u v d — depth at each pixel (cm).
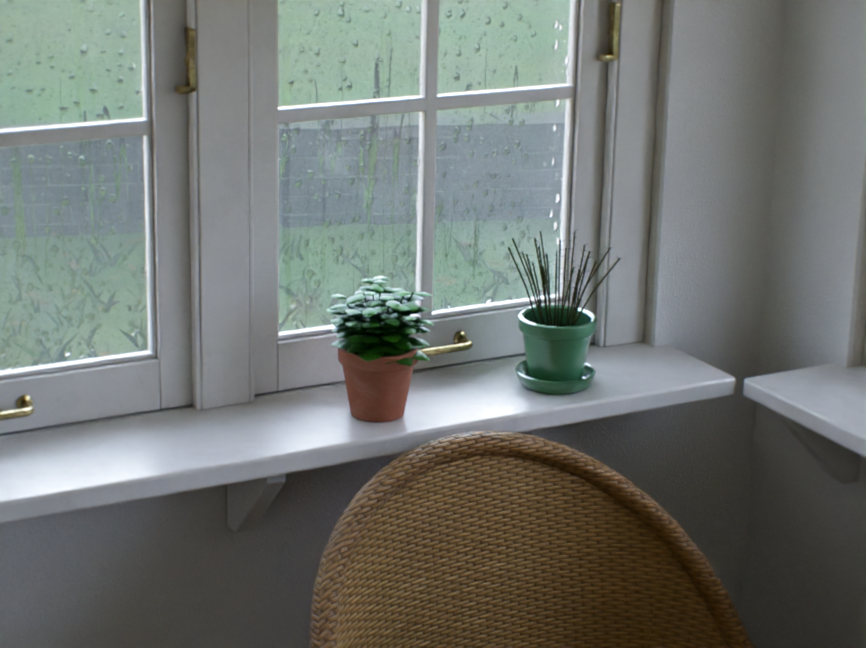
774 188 294.9
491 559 257.9
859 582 288.9
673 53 279.9
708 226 291.6
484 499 256.6
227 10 248.2
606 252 273.2
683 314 293.9
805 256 290.5
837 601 294.0
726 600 261.7
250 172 256.2
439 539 252.8
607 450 294.0
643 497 263.2
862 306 283.7
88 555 256.8
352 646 240.4
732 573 313.3
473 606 256.9
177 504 261.1
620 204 286.1
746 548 312.7
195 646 268.5
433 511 251.9
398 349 255.5
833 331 286.9
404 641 249.8
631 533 264.2
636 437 296.0
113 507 256.6
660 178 286.0
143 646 264.6
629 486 263.0
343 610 238.7
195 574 265.4
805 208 289.1
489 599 258.3
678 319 293.7
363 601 243.2
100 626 260.6
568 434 289.6
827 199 284.4
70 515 253.9
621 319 292.0
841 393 274.6
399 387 258.0
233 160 254.3
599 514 263.6
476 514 256.0
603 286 289.1
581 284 268.7
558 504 261.9
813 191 287.0
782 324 297.3
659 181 286.3
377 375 255.9
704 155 287.6
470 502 255.4
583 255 270.7
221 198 255.0
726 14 282.5
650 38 280.6
